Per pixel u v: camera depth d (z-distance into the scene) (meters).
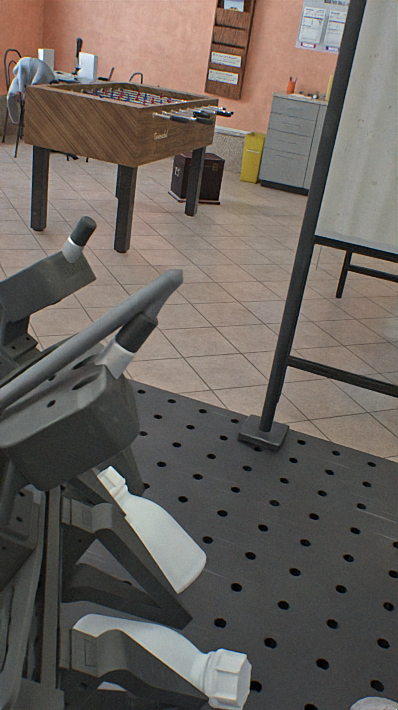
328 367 2.712
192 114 4.412
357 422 2.787
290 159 6.553
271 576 0.710
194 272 4.186
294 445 0.946
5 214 4.725
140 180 6.316
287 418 2.735
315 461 0.917
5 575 0.277
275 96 6.445
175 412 0.980
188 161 5.623
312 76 6.702
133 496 0.457
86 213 5.041
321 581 0.713
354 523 0.809
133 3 7.050
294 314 0.867
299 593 0.693
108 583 0.354
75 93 4.044
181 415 0.975
